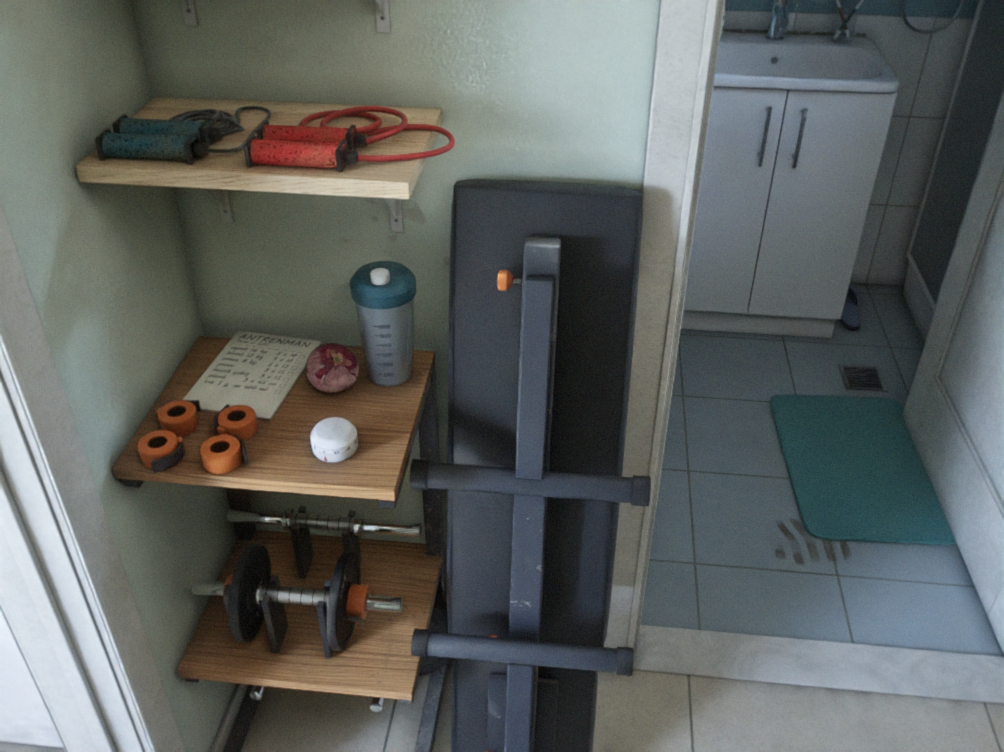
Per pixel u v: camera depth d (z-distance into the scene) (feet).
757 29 9.357
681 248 4.632
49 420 3.759
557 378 4.721
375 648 5.353
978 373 7.328
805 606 7.062
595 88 4.273
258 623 5.271
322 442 4.329
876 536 7.606
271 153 3.817
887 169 10.043
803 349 9.784
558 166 4.511
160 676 5.051
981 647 6.766
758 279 9.464
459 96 4.363
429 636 4.978
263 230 4.892
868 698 6.423
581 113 4.348
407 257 4.893
